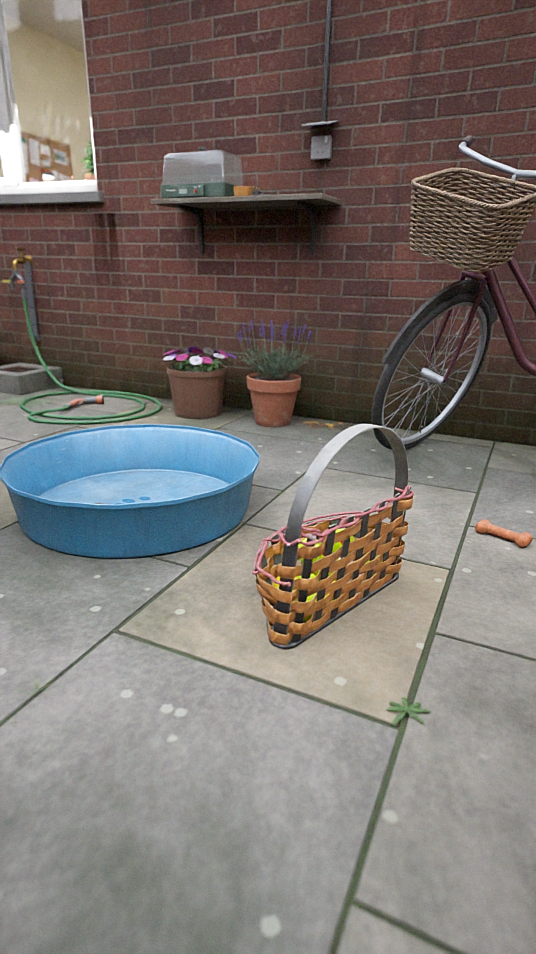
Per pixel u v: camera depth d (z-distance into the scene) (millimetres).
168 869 733
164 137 2817
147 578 1397
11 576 1398
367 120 2413
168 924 674
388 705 1006
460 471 2181
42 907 691
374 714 986
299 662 1110
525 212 1751
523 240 2303
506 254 1828
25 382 3312
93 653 1127
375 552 1278
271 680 1061
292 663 1107
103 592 1335
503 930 676
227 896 703
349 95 2415
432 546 1586
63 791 836
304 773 870
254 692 1031
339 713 986
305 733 943
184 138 2775
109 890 709
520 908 699
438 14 2208
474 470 2194
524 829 794
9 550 1523
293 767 880
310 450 2402
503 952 656
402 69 2308
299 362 2622
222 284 2919
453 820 803
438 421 2499
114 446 2076
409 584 1392
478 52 2189
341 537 1142
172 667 1091
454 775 872
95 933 665
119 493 1902
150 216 2978
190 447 2083
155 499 1859
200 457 2071
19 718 967
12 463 1732
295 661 1112
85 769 872
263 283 2823
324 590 1165
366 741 930
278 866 738
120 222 3066
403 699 1015
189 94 2702
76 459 2002
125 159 2942
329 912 689
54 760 887
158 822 792
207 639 1173
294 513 1071
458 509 1835
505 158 2248
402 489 1339
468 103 2247
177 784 849
